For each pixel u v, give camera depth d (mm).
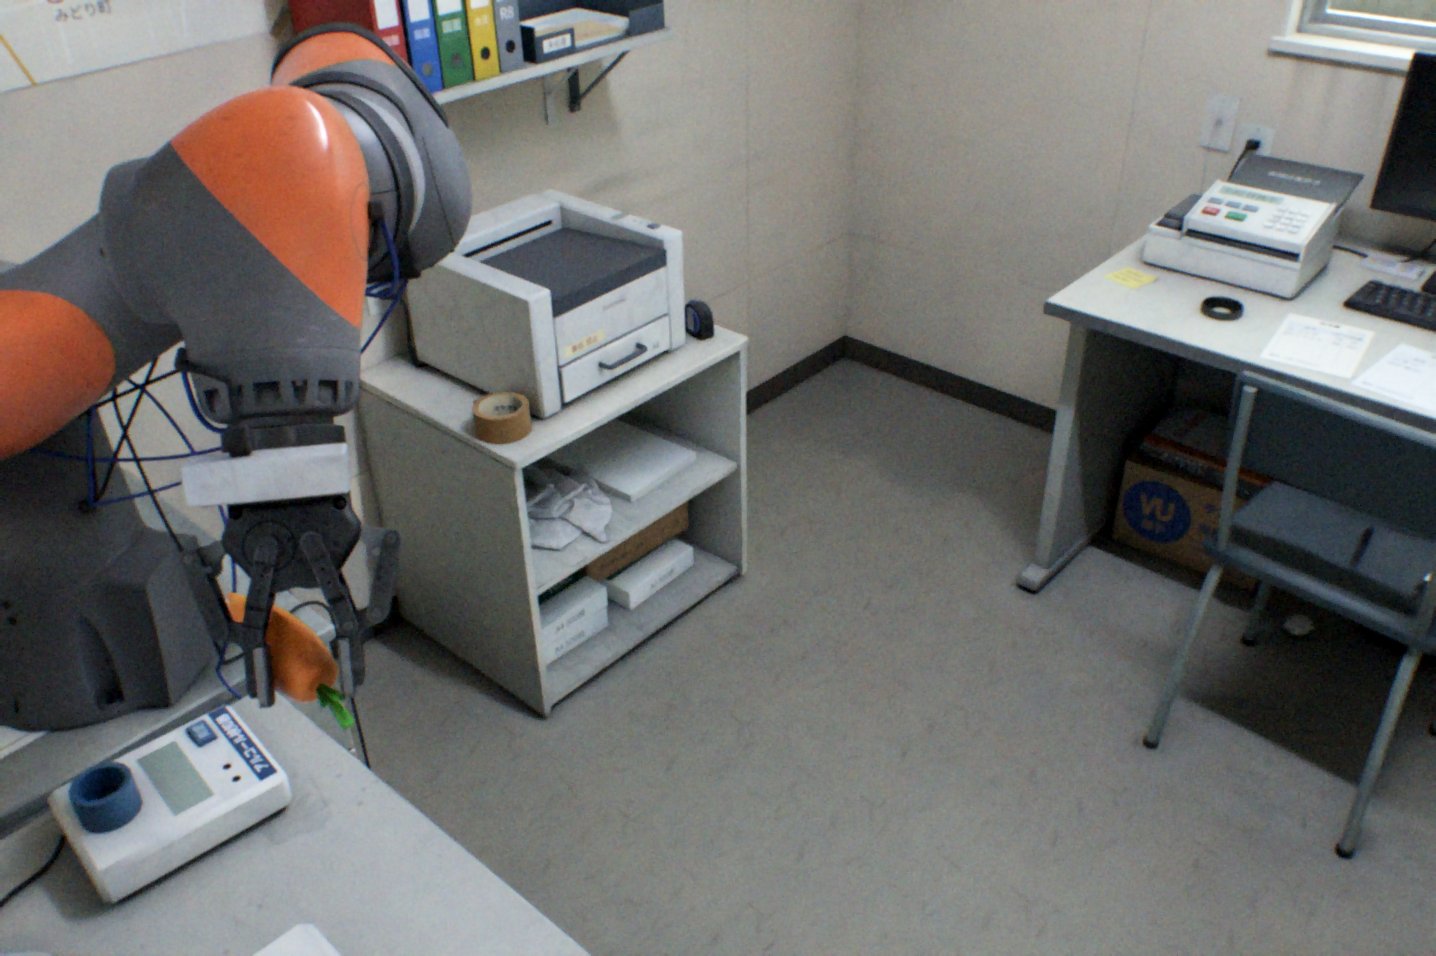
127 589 1207
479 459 2186
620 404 2263
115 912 1030
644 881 2121
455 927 1009
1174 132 2761
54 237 1889
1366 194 2542
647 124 2759
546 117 2530
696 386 2634
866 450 3283
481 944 995
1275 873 2103
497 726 2446
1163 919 2031
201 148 719
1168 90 2730
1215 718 2416
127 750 1227
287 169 723
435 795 2298
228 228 714
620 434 2721
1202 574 2800
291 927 1013
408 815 1111
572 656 2557
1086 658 2572
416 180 947
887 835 2192
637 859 2161
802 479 3172
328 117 746
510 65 2100
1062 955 1979
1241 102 2635
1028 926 2026
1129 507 2854
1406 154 2321
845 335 3694
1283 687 2484
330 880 1052
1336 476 1885
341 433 775
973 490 3110
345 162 750
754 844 2183
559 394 2217
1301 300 2333
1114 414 2731
